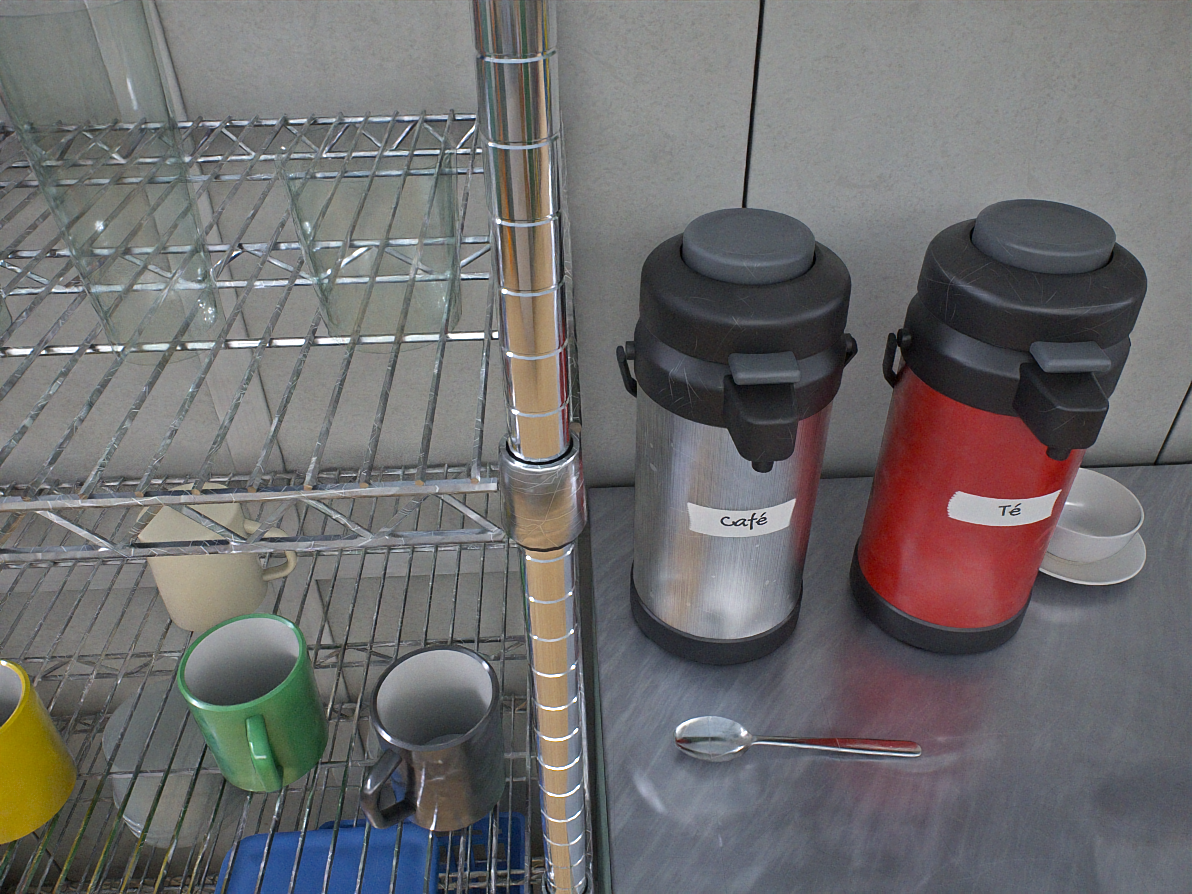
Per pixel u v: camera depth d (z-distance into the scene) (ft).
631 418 3.018
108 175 2.450
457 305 2.735
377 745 4.030
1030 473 2.147
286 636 2.107
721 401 1.985
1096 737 2.325
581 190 2.537
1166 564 2.803
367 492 1.171
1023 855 2.083
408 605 3.504
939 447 2.196
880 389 2.994
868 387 2.986
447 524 3.262
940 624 2.481
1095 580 2.691
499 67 0.882
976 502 2.216
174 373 2.832
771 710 2.402
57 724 3.681
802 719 2.379
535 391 1.108
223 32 2.250
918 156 2.523
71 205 2.495
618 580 2.779
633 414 3.008
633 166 2.503
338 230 2.575
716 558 2.277
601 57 2.327
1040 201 2.108
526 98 0.899
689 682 2.476
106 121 2.365
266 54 2.285
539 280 1.020
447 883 3.149
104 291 1.784
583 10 2.258
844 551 2.865
